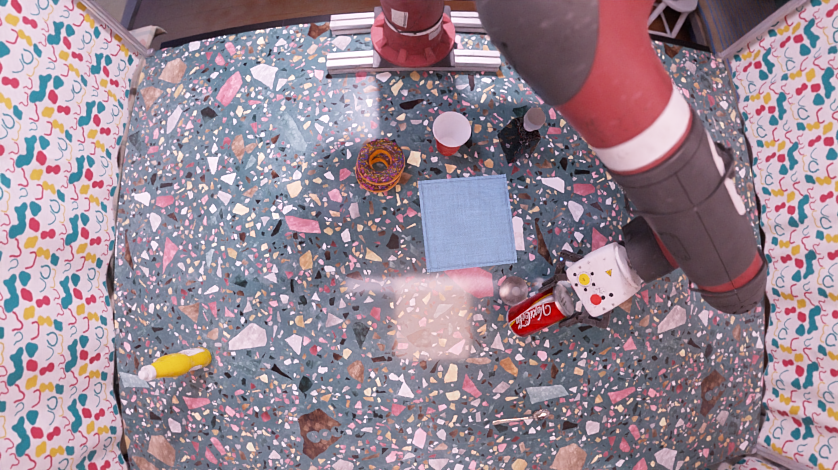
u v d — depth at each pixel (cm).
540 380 78.9
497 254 82.1
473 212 83.1
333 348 79.9
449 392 78.7
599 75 20.3
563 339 79.9
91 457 64.7
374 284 81.5
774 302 78.5
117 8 192.8
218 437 77.1
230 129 85.7
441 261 81.9
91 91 70.7
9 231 49.9
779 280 75.4
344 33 88.1
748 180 84.5
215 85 87.3
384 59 82.7
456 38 88.4
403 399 78.6
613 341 79.8
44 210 58.8
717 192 23.3
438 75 87.1
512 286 80.6
